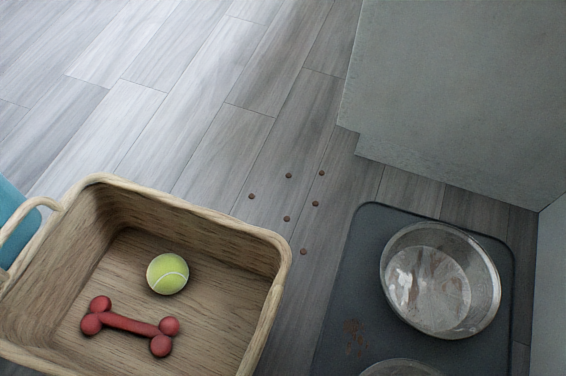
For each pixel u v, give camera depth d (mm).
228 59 958
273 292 477
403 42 576
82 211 618
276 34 1007
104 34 989
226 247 644
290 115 878
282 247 548
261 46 984
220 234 608
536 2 469
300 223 750
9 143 821
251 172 803
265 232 557
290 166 812
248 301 666
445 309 670
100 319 621
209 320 649
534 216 771
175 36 993
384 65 621
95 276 679
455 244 694
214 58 959
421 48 573
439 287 689
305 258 716
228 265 696
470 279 690
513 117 614
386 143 768
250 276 687
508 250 731
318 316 667
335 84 928
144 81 916
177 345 629
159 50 967
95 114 864
